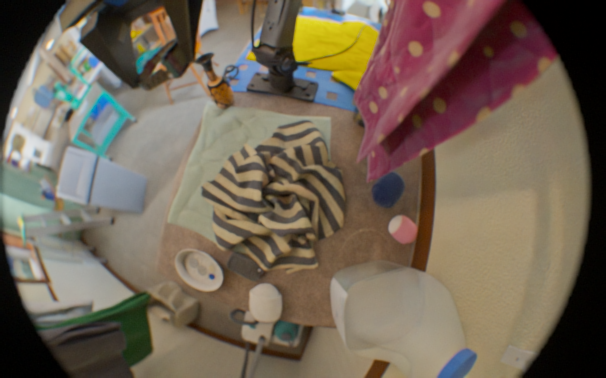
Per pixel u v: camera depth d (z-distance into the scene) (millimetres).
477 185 207
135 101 1560
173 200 378
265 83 438
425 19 72
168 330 817
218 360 735
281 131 404
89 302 257
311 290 338
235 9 2050
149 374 338
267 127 419
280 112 430
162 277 1131
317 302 331
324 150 362
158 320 865
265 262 337
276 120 423
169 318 810
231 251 355
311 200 371
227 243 327
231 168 387
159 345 617
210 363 677
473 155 222
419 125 153
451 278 213
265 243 357
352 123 425
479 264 162
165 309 954
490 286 123
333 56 471
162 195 1290
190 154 405
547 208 54
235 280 341
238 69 443
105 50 58
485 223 174
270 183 381
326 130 417
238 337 1040
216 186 371
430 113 133
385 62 149
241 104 437
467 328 124
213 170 394
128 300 449
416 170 398
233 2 2172
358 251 356
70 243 751
